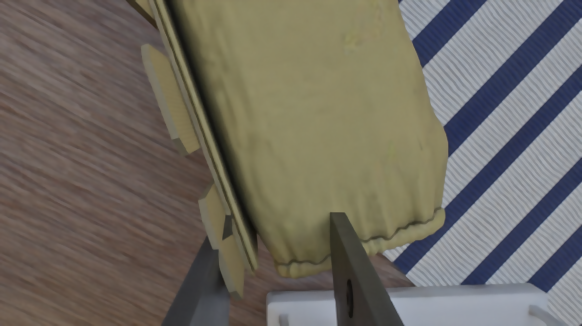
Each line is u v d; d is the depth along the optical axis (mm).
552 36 267
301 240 133
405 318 258
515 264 280
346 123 126
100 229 258
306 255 137
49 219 255
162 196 259
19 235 254
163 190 259
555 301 285
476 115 268
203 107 135
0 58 244
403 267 274
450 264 276
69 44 246
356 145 126
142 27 249
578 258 284
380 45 126
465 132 269
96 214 257
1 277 256
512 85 268
